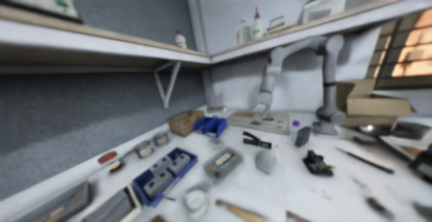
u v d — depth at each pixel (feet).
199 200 0.831
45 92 1.086
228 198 0.906
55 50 0.837
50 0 0.580
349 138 1.350
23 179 0.988
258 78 2.871
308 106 2.432
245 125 2.327
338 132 1.481
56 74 1.144
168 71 2.582
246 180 1.055
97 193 1.107
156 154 1.746
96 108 1.487
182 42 2.062
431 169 0.676
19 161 0.967
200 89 3.788
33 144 1.036
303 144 1.390
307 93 2.344
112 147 1.685
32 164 1.034
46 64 1.039
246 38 1.973
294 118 2.283
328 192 0.795
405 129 1.113
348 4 1.123
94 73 1.438
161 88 2.439
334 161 1.059
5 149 0.902
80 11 1.252
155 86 2.317
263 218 0.721
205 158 1.494
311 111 2.434
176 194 1.007
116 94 1.698
